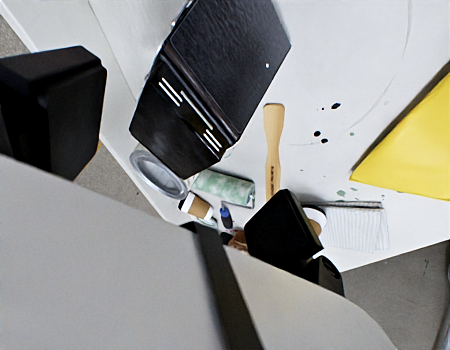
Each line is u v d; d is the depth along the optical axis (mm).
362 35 156
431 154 195
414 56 153
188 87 134
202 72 135
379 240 357
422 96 171
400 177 228
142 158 282
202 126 144
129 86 324
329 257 532
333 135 237
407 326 930
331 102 208
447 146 183
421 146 193
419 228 300
